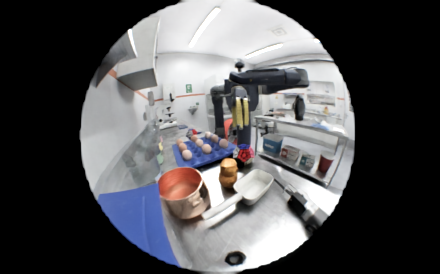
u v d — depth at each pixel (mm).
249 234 131
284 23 779
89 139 150
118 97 445
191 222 171
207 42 1973
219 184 298
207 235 139
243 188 262
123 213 66
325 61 1175
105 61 146
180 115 2872
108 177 186
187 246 108
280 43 1616
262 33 1421
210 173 356
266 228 135
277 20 773
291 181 247
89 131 153
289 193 190
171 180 267
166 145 661
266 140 1815
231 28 1375
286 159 1441
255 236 123
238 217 179
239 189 254
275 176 290
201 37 1694
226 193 259
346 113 1137
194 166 369
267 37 1548
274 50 2176
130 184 270
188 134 706
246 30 1407
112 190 179
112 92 349
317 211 92
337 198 90
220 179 270
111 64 182
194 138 608
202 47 2222
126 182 275
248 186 270
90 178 106
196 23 1122
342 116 1302
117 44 115
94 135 188
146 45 399
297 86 351
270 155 1657
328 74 1323
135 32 281
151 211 88
